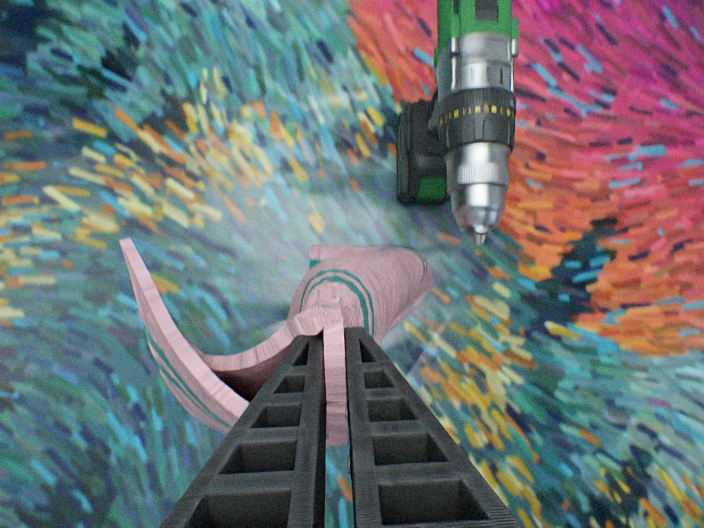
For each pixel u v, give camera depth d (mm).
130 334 513
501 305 538
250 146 541
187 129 539
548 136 561
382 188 544
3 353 505
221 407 128
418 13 568
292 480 55
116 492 497
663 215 558
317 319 92
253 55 552
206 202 532
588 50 575
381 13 566
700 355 544
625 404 534
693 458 531
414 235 541
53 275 515
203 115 542
